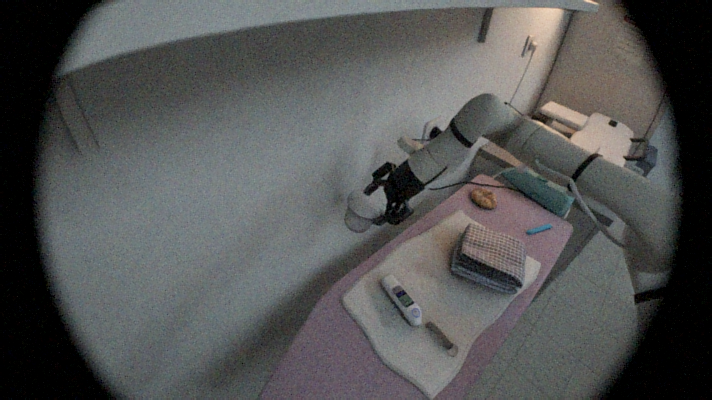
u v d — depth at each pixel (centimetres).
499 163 121.9
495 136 49.3
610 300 159.5
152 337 53.0
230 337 72.4
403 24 55.4
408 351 58.7
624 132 116.5
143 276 44.9
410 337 61.0
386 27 52.9
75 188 31.2
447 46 69.4
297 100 48.4
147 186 38.2
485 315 65.2
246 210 53.6
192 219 46.4
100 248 37.3
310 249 76.1
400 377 54.8
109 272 40.0
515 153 44.0
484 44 81.5
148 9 10.0
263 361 93.7
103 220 35.8
